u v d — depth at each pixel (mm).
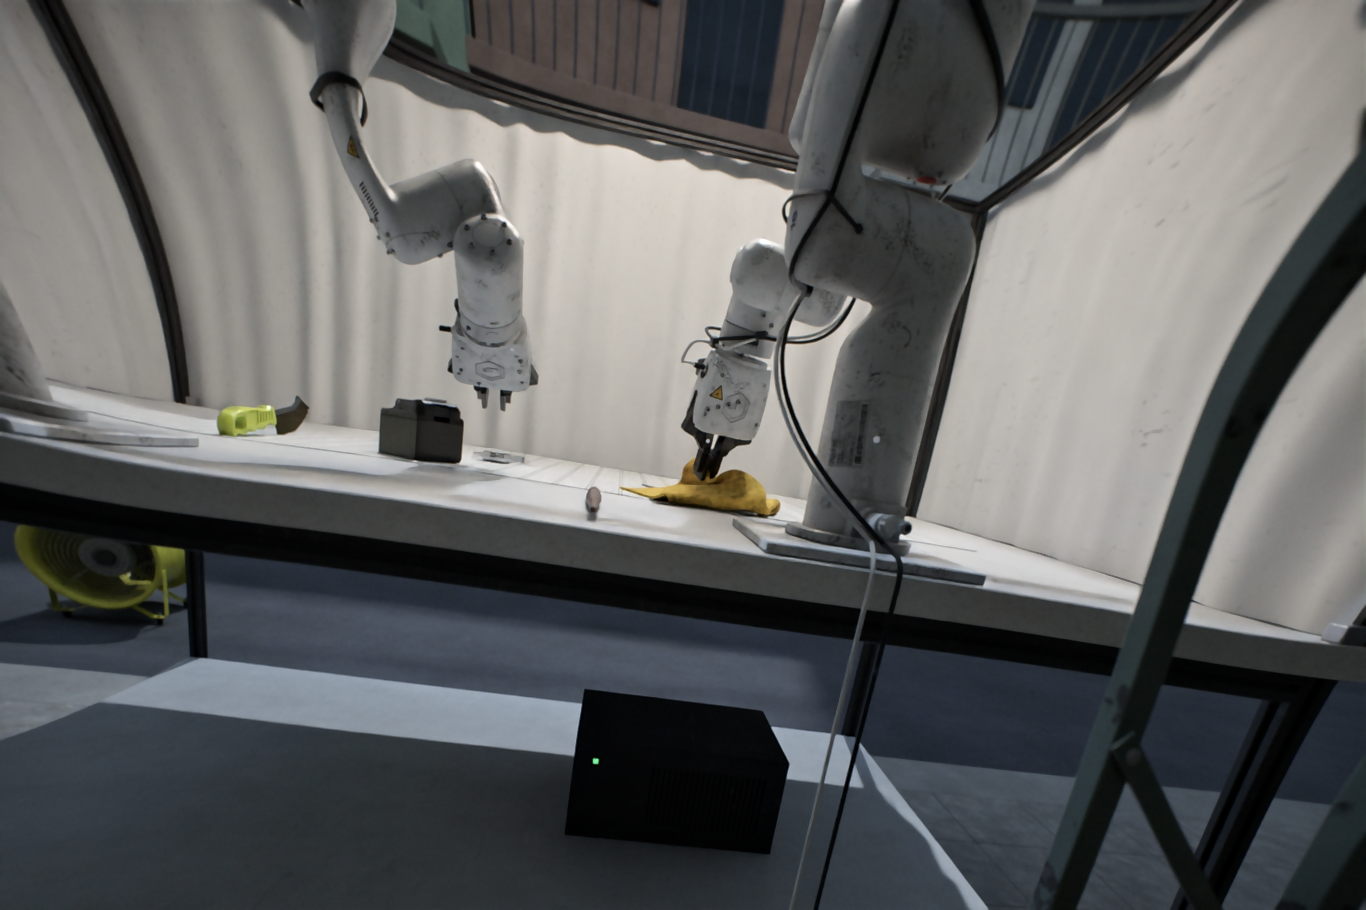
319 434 1220
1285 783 2981
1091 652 680
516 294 802
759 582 619
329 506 568
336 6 678
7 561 3019
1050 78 6855
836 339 1710
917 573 642
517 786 1408
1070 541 1183
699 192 1582
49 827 1055
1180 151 1097
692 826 1284
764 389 986
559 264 1596
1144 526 1035
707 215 1593
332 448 958
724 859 1278
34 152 1360
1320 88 940
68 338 1344
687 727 1341
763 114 6618
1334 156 899
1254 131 996
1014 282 1478
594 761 1225
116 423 705
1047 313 1336
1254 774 747
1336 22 963
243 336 1591
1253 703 4443
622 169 1543
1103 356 1170
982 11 554
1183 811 2482
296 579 3501
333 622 2949
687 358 1692
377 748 1465
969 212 1614
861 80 538
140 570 2569
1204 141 1070
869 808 1573
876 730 2771
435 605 3454
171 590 3009
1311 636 731
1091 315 1197
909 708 3115
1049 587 743
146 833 1067
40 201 1360
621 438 1743
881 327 634
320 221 1530
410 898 1040
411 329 1616
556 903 1085
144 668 2197
